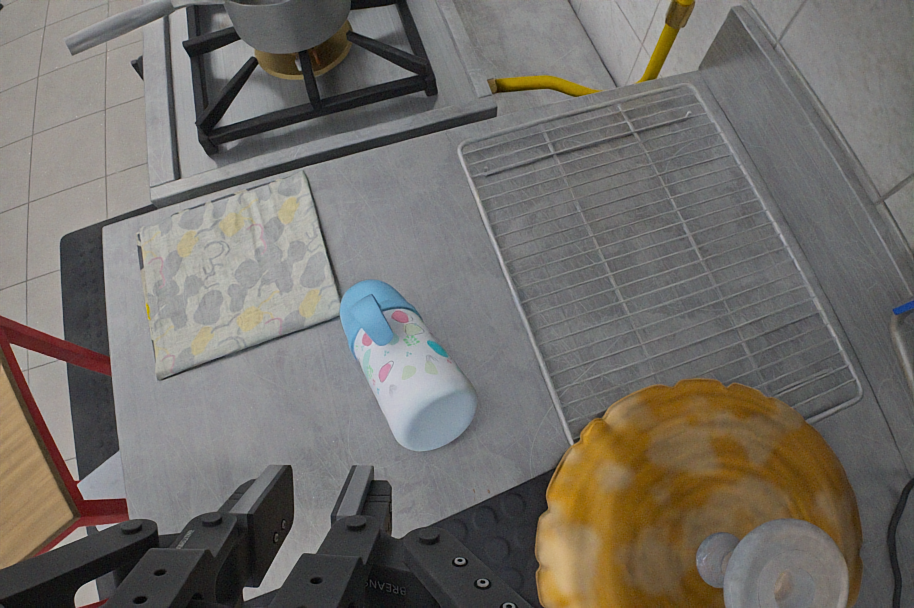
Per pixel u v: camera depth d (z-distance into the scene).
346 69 0.662
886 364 0.454
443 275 0.520
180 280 0.513
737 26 0.520
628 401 0.455
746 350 0.479
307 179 0.554
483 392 0.480
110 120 1.679
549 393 0.480
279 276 0.514
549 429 0.469
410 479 0.454
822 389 0.481
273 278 0.514
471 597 0.096
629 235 0.536
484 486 0.453
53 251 1.511
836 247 0.482
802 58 0.478
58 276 1.483
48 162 1.625
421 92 0.649
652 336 0.499
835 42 0.433
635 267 0.505
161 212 0.544
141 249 0.528
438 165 0.563
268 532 0.140
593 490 0.424
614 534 0.411
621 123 0.563
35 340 0.694
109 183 1.592
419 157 0.567
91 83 1.739
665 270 0.522
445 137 0.576
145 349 0.493
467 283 0.517
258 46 0.598
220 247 0.525
